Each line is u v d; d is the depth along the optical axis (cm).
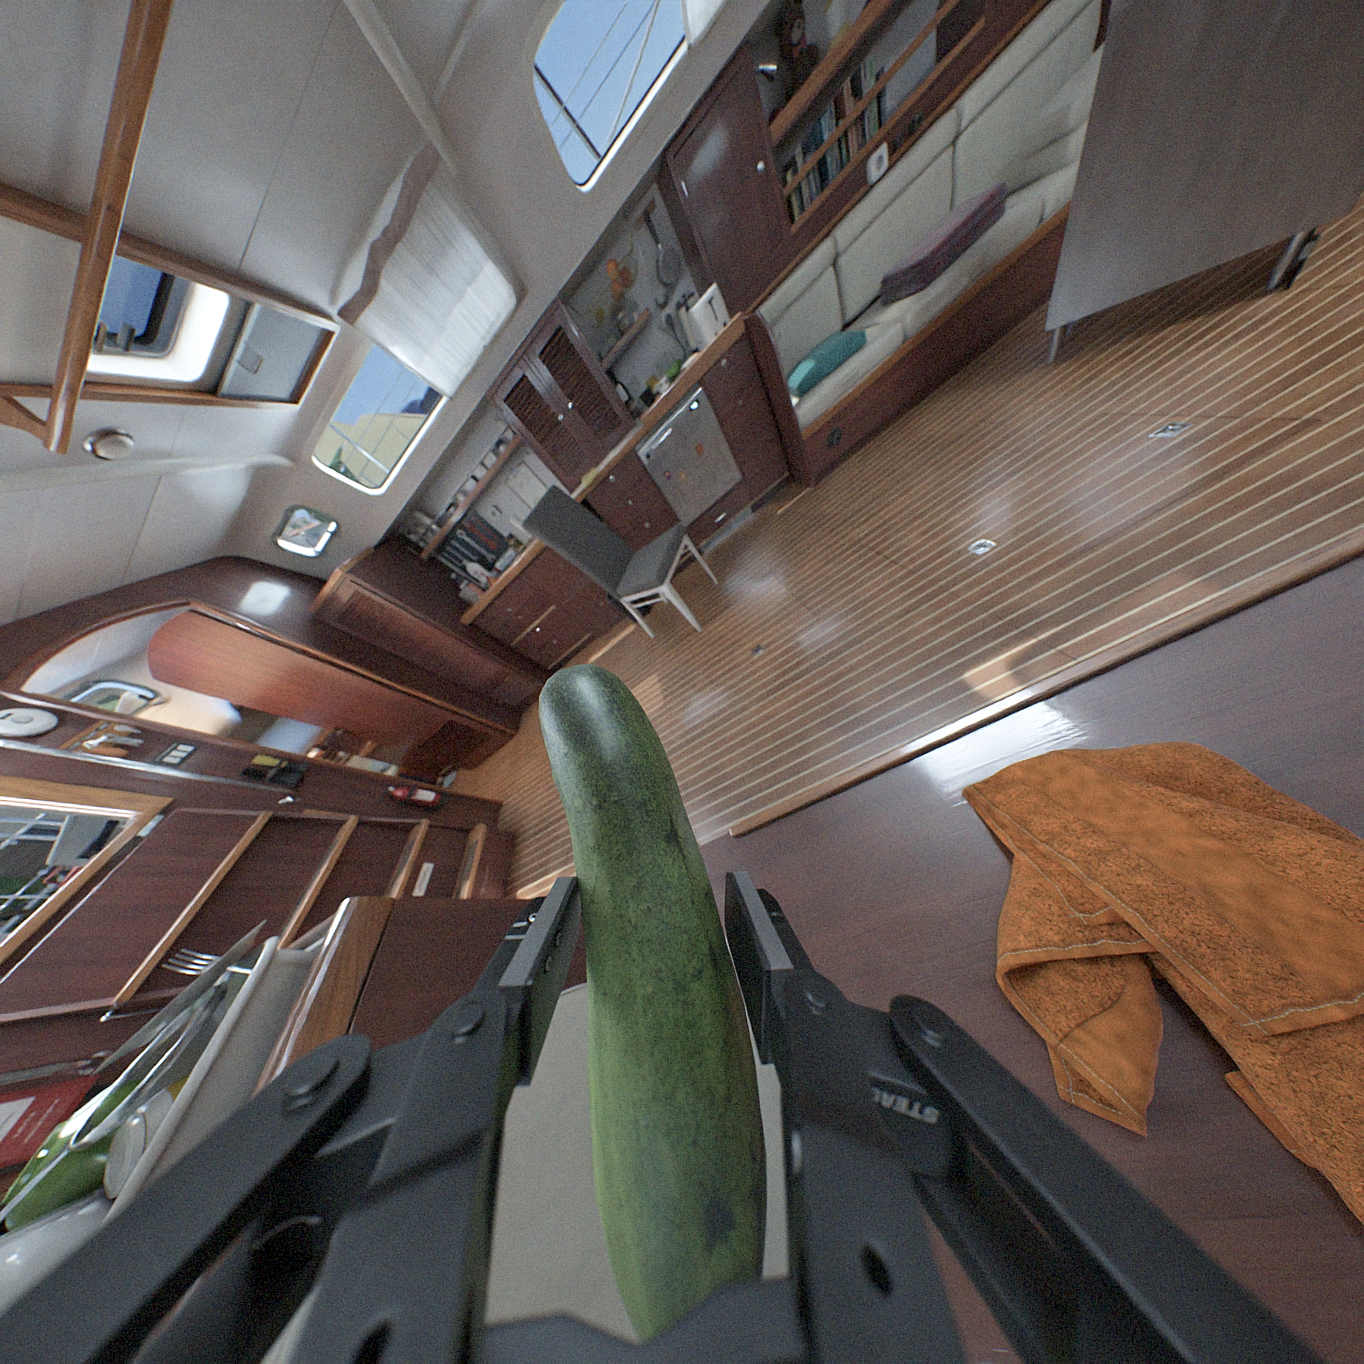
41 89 54.4
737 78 128.6
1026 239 139.2
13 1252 32.6
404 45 86.0
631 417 187.5
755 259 163.2
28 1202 38.1
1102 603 86.2
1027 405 134.2
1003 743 31.2
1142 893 20.2
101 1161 40.9
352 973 52.8
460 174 117.2
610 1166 6.4
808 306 173.5
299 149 84.7
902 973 27.4
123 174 60.1
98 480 100.9
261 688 192.0
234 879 117.9
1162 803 21.5
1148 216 101.1
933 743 33.7
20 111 54.3
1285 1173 16.2
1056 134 128.5
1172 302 118.9
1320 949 16.8
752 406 179.8
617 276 155.8
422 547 236.5
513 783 235.2
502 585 222.4
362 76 84.0
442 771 317.4
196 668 175.1
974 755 32.0
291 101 77.6
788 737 121.4
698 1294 5.5
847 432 178.4
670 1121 6.2
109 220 62.7
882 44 143.5
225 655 173.6
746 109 133.7
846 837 35.0
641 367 200.7
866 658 119.0
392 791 174.4
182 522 139.8
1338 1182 14.9
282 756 150.3
